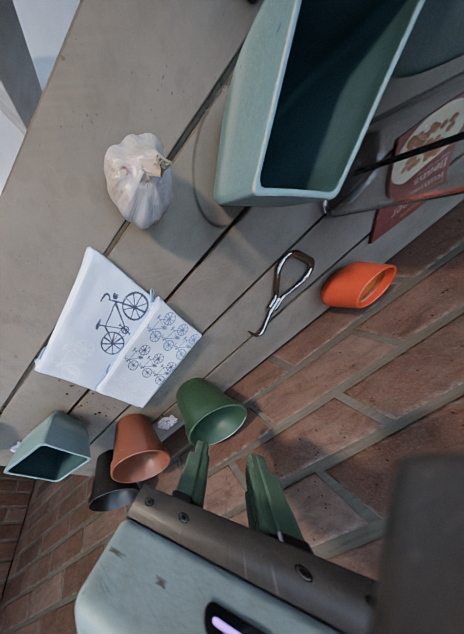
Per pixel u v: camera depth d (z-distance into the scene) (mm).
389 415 224
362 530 200
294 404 305
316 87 128
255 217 199
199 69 130
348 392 262
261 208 196
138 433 301
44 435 223
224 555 60
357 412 246
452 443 185
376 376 249
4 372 230
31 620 519
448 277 245
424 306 248
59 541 606
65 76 117
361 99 111
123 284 197
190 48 123
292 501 249
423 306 249
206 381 331
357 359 273
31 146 130
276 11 86
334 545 209
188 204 176
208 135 151
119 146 123
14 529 859
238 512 289
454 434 187
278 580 53
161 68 125
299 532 77
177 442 445
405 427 212
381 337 267
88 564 462
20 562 724
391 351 252
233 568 56
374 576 182
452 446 185
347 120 119
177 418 412
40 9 411
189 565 56
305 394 300
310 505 235
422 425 203
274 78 92
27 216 151
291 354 348
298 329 338
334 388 277
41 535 714
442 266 254
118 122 134
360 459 224
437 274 254
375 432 227
